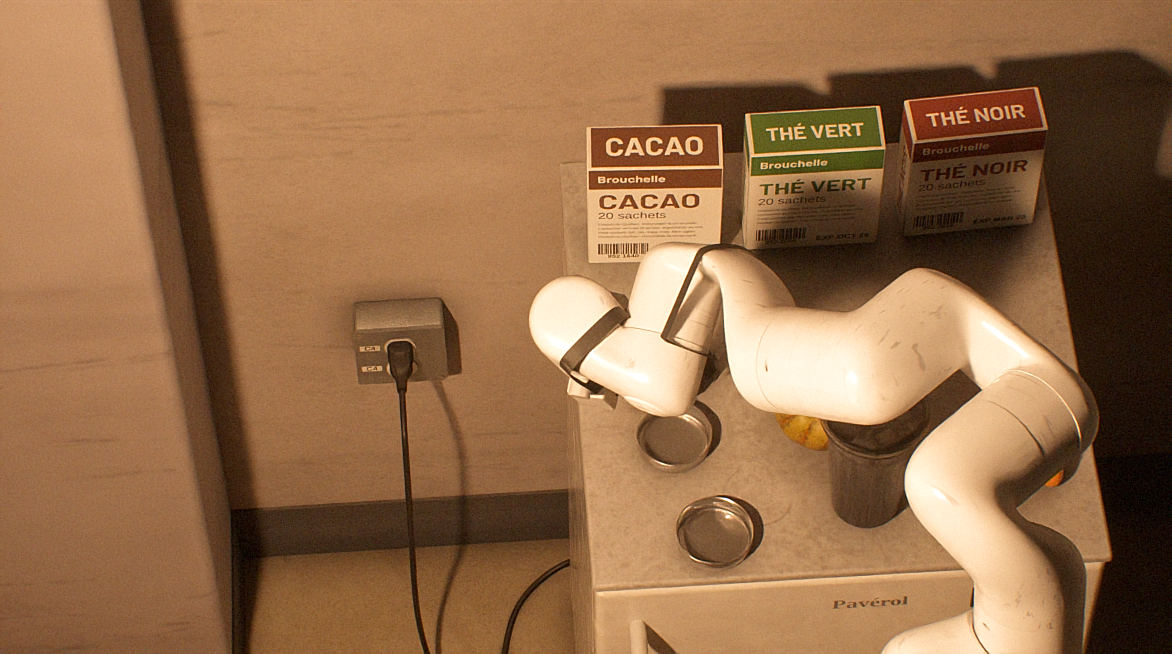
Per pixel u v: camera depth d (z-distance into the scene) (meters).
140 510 3.680
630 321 2.829
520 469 4.069
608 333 2.826
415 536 4.171
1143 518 4.198
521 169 3.595
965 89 3.535
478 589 4.149
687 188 3.287
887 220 3.411
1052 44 3.485
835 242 3.391
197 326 3.760
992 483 2.548
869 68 3.496
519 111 3.516
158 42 3.392
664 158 3.268
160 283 3.361
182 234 3.635
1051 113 3.577
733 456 3.254
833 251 3.390
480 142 3.554
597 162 3.266
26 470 3.602
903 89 3.528
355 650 4.103
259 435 3.973
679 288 2.815
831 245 3.395
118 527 3.705
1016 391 2.594
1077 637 2.647
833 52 3.472
